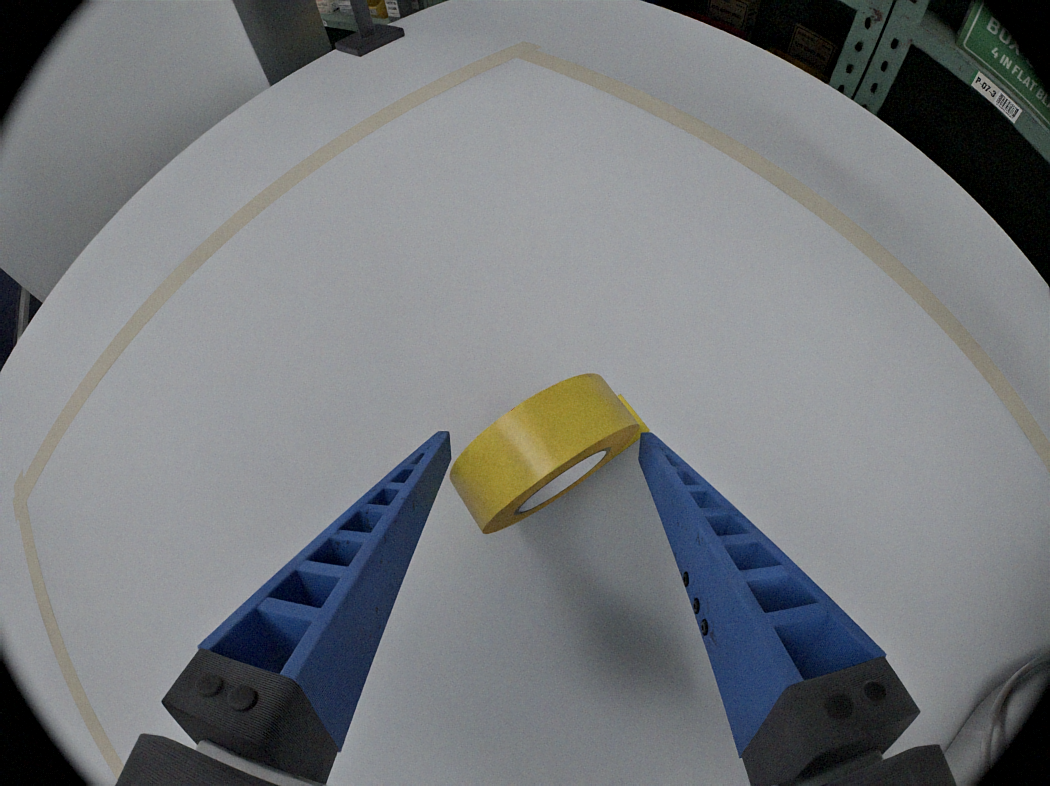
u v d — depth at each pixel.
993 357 0.193
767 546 0.075
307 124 0.299
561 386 0.130
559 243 0.229
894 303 0.210
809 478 0.175
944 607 0.140
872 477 0.172
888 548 0.158
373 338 0.211
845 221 0.235
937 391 0.187
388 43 0.357
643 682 0.147
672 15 0.373
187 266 0.244
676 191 0.243
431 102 0.294
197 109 0.341
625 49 0.325
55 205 0.307
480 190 0.247
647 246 0.226
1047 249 0.431
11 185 0.227
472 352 0.205
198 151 0.310
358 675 0.062
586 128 0.270
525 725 0.142
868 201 0.245
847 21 0.510
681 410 0.191
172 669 0.144
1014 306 0.209
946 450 0.173
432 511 0.178
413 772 0.132
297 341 0.213
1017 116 0.197
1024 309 0.208
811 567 0.159
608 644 0.154
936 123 0.519
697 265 0.221
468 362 0.203
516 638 0.157
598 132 0.268
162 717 0.131
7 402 0.214
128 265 0.255
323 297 0.223
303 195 0.259
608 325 0.208
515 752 0.137
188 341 0.218
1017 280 0.221
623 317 0.210
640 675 0.148
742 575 0.068
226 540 0.173
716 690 0.143
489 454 0.125
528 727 0.141
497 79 0.304
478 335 0.209
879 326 0.204
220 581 0.165
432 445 0.134
